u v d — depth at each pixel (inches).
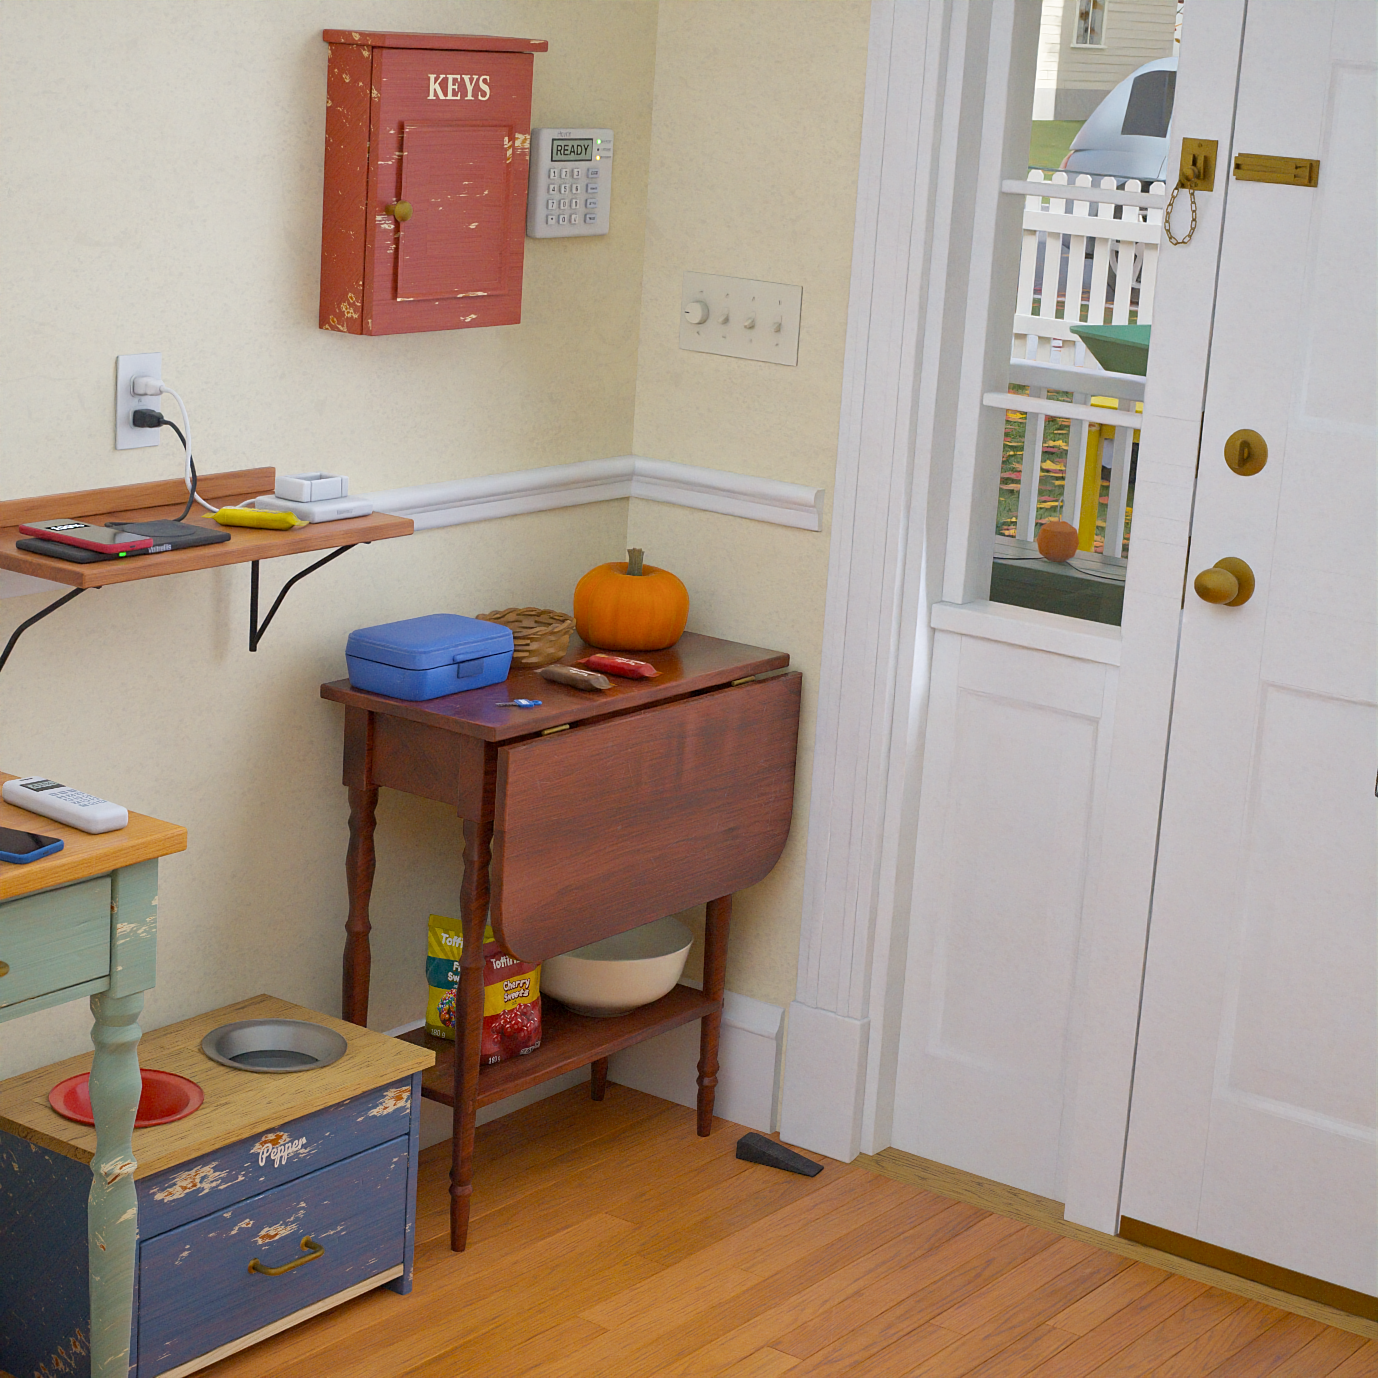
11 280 130.59
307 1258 138.52
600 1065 174.31
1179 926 154.38
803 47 159.64
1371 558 144.85
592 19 160.30
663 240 167.17
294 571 149.26
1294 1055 151.69
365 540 138.37
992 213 157.00
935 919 165.66
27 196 130.42
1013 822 161.76
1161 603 151.96
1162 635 152.21
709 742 157.67
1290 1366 146.32
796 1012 168.48
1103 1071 158.37
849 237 159.77
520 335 160.43
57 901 114.87
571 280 163.16
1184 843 153.45
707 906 167.36
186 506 136.05
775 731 162.84
